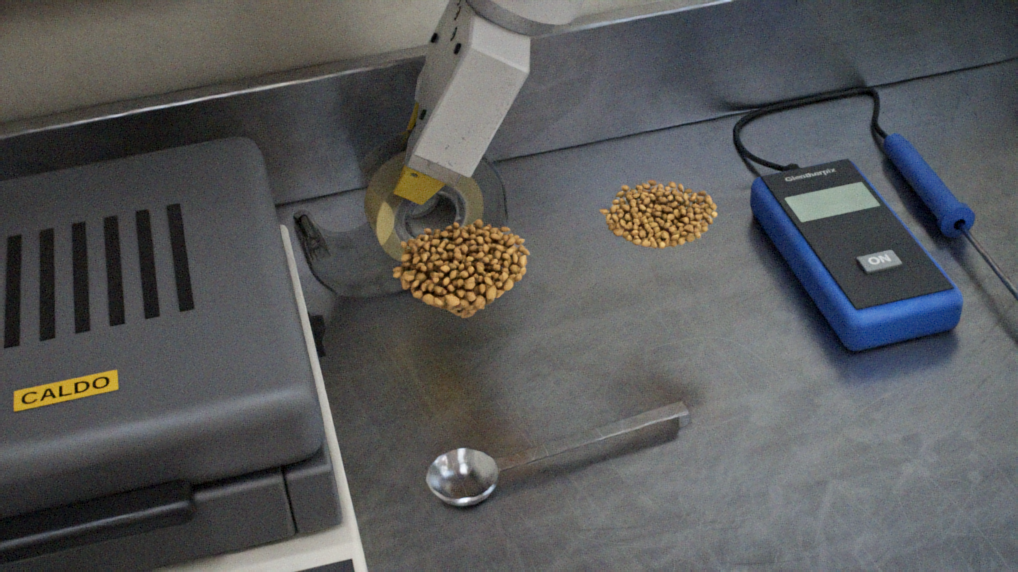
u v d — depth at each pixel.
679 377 0.785
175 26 0.866
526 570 0.687
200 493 0.564
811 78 0.984
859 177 0.870
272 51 0.892
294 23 0.884
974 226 0.872
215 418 0.544
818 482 0.718
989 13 0.988
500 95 0.729
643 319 0.826
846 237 0.824
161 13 0.859
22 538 0.534
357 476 0.744
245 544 0.585
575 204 0.919
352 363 0.814
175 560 0.581
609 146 0.969
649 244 0.763
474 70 0.720
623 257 0.872
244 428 0.547
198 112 0.885
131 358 0.569
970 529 0.688
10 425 0.543
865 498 0.708
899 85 1.003
